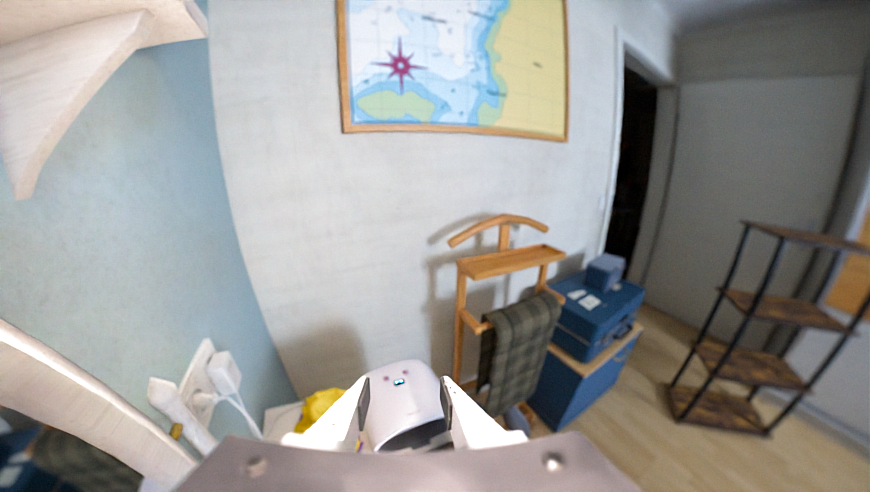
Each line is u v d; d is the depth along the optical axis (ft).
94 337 0.447
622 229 14.001
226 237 1.719
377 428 1.281
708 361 2.602
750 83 2.750
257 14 1.428
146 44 0.388
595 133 3.406
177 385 0.777
